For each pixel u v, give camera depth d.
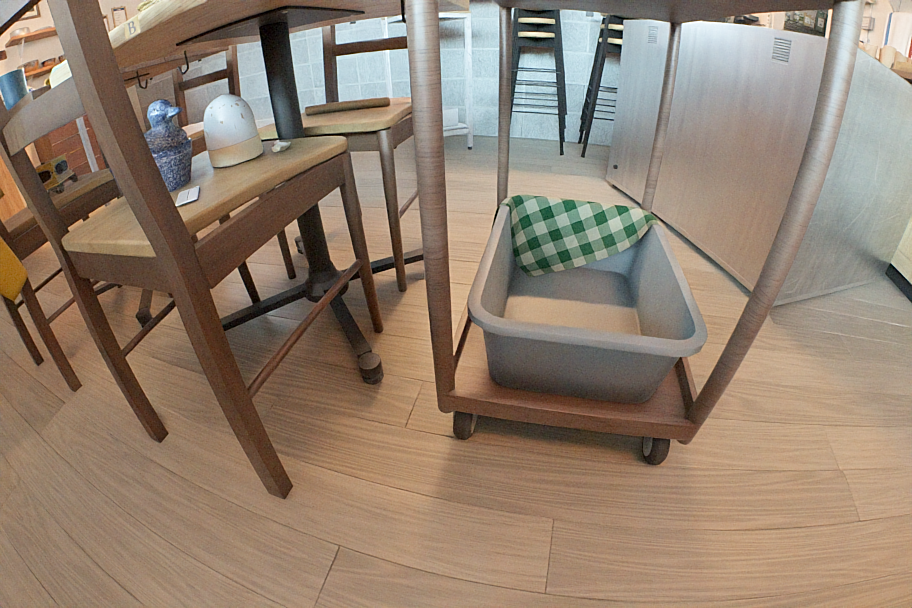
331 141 0.604
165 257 0.327
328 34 0.982
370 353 0.757
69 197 0.641
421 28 0.273
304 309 0.971
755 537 0.455
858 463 0.505
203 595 0.410
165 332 0.904
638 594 0.425
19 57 1.403
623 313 0.723
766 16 2.247
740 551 0.443
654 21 1.069
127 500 0.511
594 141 2.357
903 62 0.752
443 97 2.404
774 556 0.421
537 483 0.584
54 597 0.322
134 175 0.259
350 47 1.009
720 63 0.859
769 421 0.630
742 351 0.390
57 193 0.676
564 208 0.796
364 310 0.961
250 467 0.602
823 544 0.408
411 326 0.908
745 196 0.912
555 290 0.789
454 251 1.189
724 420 0.648
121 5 2.141
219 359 0.405
